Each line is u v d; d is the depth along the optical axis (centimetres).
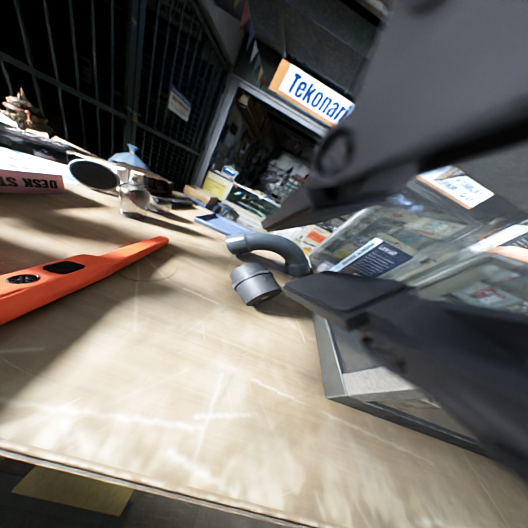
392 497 11.0
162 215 32.5
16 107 33.5
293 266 32.0
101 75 193.2
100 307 12.9
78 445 7.5
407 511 10.7
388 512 10.3
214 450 9.2
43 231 16.7
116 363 10.5
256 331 18.0
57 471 41.1
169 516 42.6
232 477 8.7
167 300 16.3
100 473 7.3
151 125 215.6
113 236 20.7
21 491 37.3
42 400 8.1
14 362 8.7
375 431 14.3
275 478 9.4
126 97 115.6
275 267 35.6
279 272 34.3
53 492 38.7
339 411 14.4
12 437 7.0
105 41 174.8
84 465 7.2
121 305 13.8
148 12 151.7
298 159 456.8
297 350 18.3
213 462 8.8
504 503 14.0
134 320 13.3
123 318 13.0
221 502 8.0
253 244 28.3
